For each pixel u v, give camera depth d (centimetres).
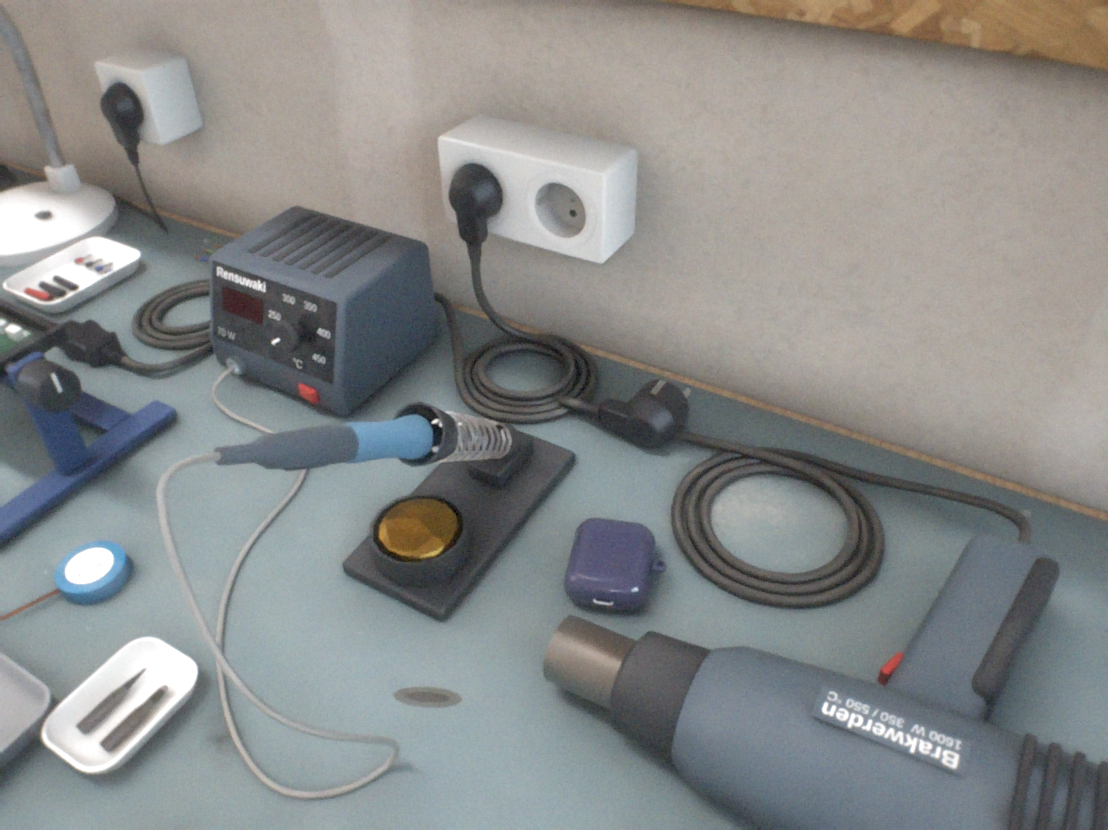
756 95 50.8
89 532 52.9
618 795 39.8
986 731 34.2
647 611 47.9
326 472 56.8
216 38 70.7
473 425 50.2
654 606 48.2
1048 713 42.5
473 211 58.2
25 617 47.9
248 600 48.8
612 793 39.9
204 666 45.4
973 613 41.0
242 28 68.6
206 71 73.6
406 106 64.6
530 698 43.8
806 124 50.2
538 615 47.8
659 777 40.4
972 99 44.9
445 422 45.5
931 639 40.1
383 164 69.2
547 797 39.8
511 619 47.6
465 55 59.5
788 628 46.9
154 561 51.0
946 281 51.2
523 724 42.7
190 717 43.1
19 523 52.2
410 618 47.7
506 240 67.1
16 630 47.2
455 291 73.2
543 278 67.3
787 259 55.8
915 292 52.6
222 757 41.4
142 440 58.7
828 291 55.6
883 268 52.8
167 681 44.4
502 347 65.7
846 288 54.8
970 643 39.7
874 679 44.3
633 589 46.4
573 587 47.0
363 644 46.4
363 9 61.6
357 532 52.7
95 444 57.4
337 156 71.3
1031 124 44.2
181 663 44.4
